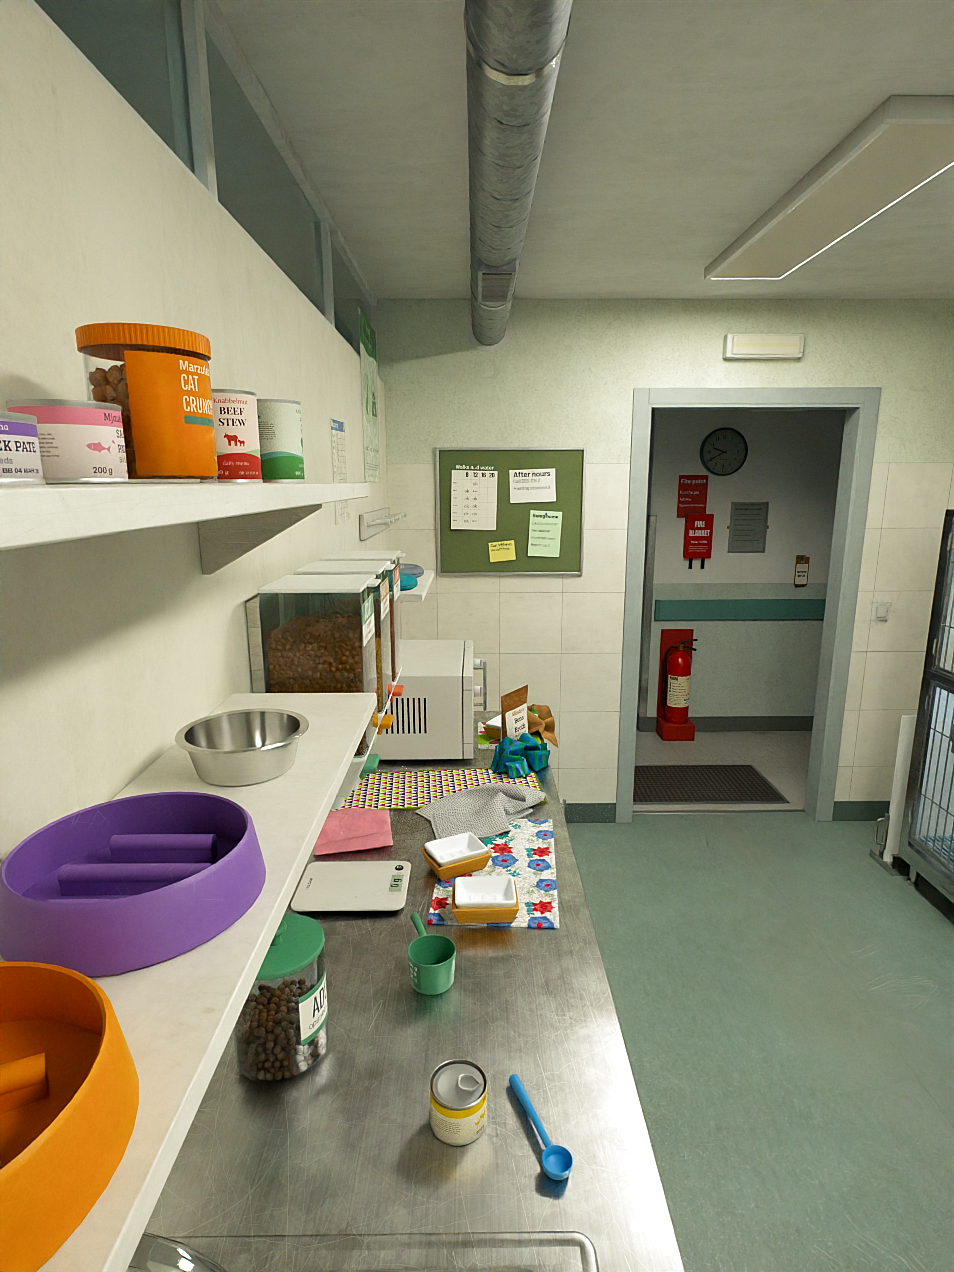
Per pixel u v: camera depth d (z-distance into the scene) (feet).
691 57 4.299
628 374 10.226
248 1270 2.397
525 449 10.385
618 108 4.885
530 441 10.415
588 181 6.075
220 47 4.025
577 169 5.840
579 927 4.245
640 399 10.281
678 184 6.142
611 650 11.126
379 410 9.700
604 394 10.282
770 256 7.707
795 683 15.811
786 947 8.609
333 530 6.517
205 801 2.165
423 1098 3.072
